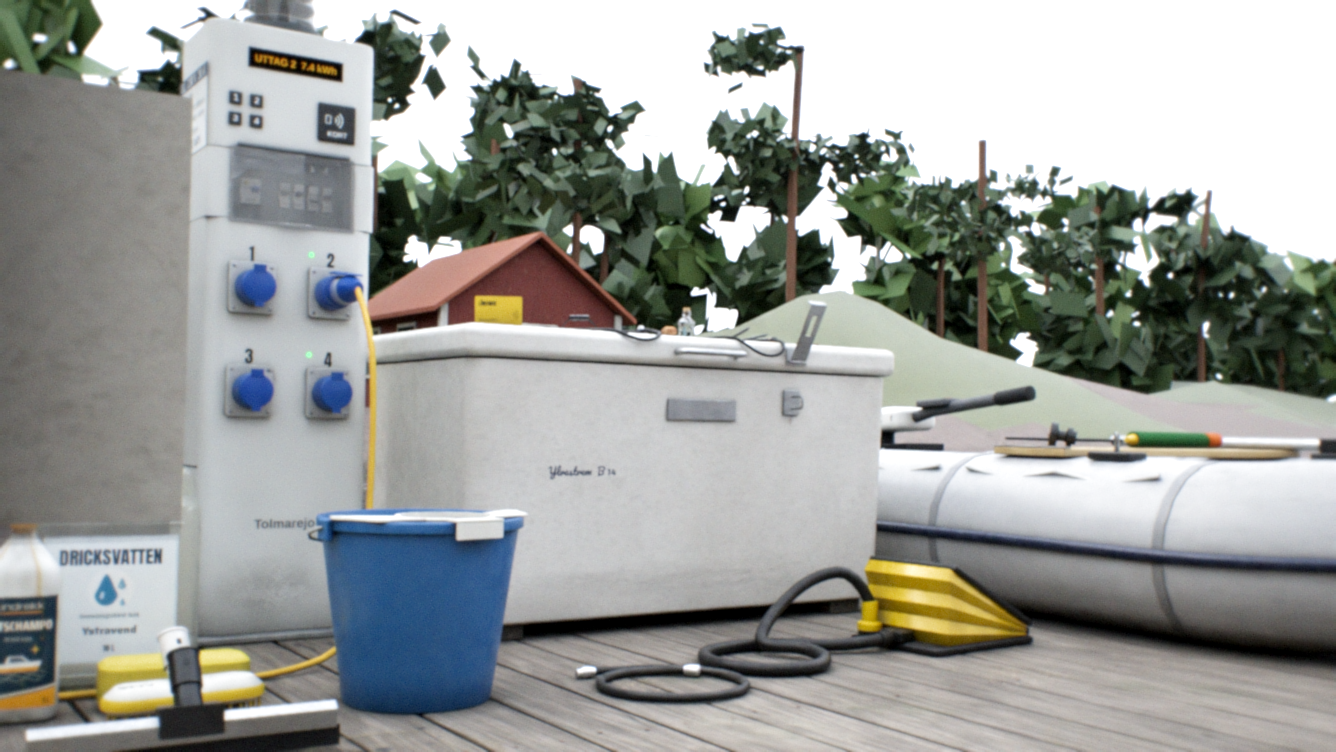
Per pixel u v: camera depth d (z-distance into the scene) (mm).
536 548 2295
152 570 1851
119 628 1834
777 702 1817
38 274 247
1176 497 2339
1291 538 2173
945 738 1621
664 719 1696
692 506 2480
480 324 2226
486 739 1571
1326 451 3021
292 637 2255
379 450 2577
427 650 1693
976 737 1630
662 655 2169
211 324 2219
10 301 244
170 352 260
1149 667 2156
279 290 2280
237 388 2197
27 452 246
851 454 2702
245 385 2192
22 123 246
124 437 255
